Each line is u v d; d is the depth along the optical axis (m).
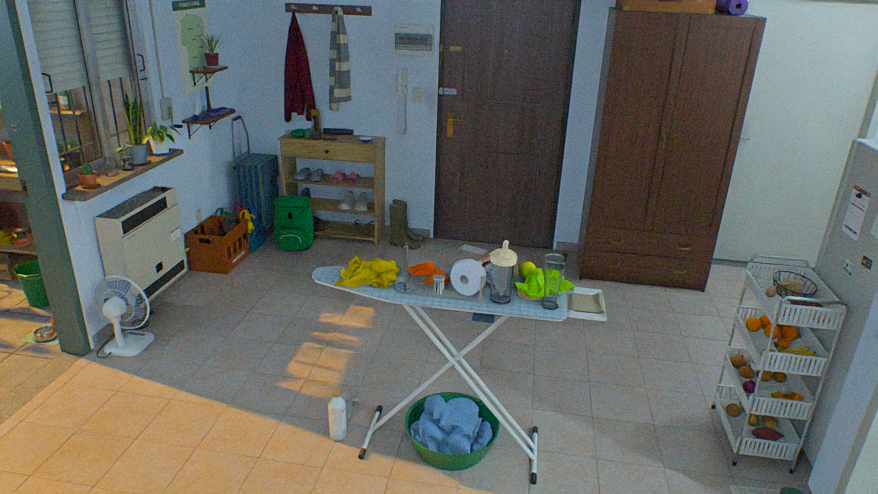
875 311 2.335
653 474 2.855
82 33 3.402
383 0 4.624
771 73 4.480
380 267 2.646
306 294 4.328
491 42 4.614
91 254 3.550
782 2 4.293
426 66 4.761
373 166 5.149
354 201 5.206
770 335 2.638
